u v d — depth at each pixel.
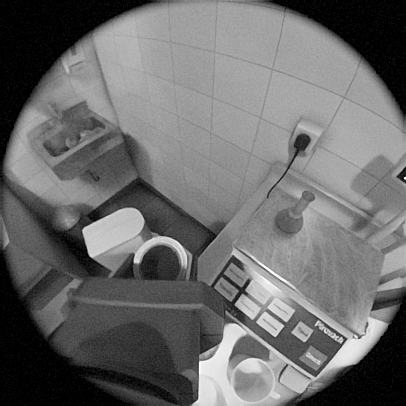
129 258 0.184
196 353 0.093
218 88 0.611
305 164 0.592
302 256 0.427
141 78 0.820
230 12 0.414
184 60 0.614
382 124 0.375
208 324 0.120
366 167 0.466
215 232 1.457
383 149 0.408
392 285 0.491
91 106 1.079
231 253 0.451
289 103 0.498
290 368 0.372
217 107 0.669
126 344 0.089
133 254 0.193
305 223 0.477
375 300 0.432
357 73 0.343
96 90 1.045
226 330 0.431
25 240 0.679
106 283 0.128
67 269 0.904
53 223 1.136
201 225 1.544
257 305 0.410
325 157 0.531
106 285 0.126
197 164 0.998
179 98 0.759
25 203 1.040
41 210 1.160
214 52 0.528
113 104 1.164
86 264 1.366
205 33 0.500
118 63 0.846
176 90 0.738
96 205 1.556
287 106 0.507
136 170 1.716
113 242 1.055
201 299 0.120
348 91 0.383
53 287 1.043
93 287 0.123
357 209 0.550
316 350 0.356
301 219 0.427
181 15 0.494
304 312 0.383
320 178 0.588
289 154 0.607
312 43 0.362
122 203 1.694
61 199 1.253
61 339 0.084
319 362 0.347
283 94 0.491
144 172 1.610
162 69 0.704
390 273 0.435
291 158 0.612
